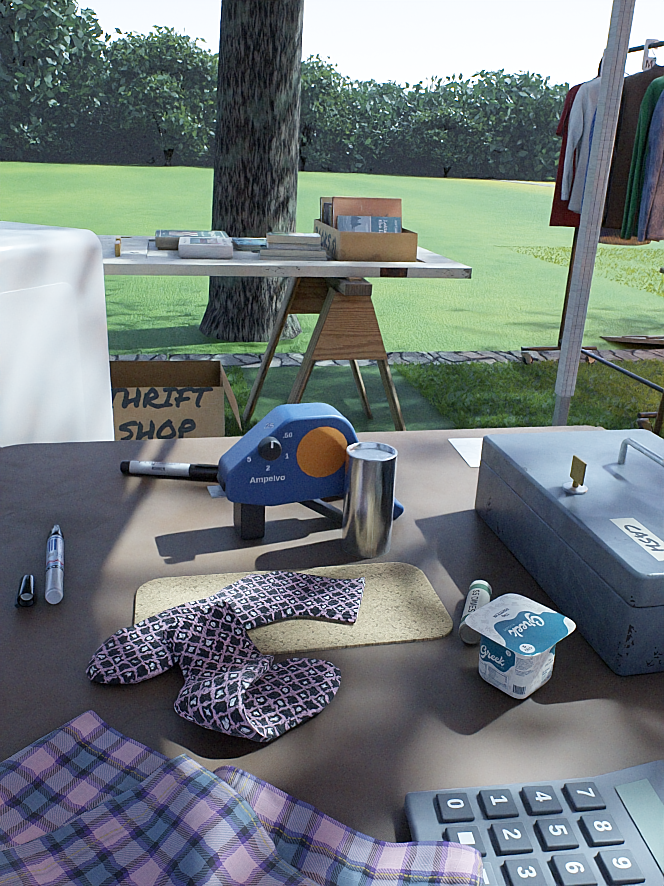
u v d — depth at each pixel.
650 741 0.516
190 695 0.507
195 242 2.461
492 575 0.715
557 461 0.752
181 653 0.563
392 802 0.459
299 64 6.327
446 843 0.410
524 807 0.441
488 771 0.485
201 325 7.147
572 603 0.641
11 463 0.916
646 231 3.140
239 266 2.321
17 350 1.670
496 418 3.379
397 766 0.486
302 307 3.167
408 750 0.500
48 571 0.664
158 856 0.408
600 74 3.742
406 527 0.801
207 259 2.425
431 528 0.801
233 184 6.433
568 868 0.398
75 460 0.932
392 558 0.738
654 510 0.654
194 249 2.402
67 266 1.757
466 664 0.588
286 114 6.302
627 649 0.570
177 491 0.861
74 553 0.722
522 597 0.584
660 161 3.028
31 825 0.428
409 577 0.701
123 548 0.735
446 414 3.370
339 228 2.610
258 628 0.617
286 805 0.439
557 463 0.747
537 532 0.699
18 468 0.903
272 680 0.546
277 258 2.492
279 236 2.489
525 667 0.534
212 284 6.931
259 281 6.704
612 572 0.580
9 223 1.913
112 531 0.766
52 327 1.748
